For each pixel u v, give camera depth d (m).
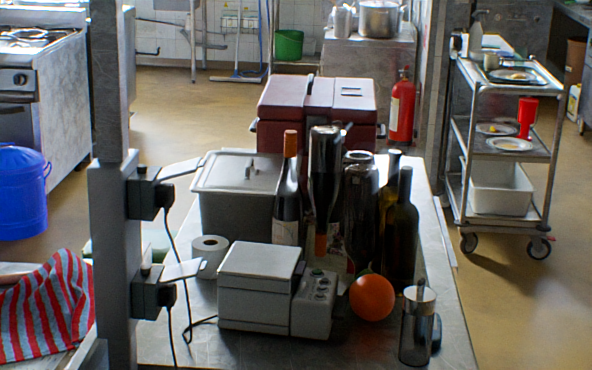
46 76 4.371
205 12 7.872
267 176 2.063
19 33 4.888
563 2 7.125
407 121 4.781
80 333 1.593
